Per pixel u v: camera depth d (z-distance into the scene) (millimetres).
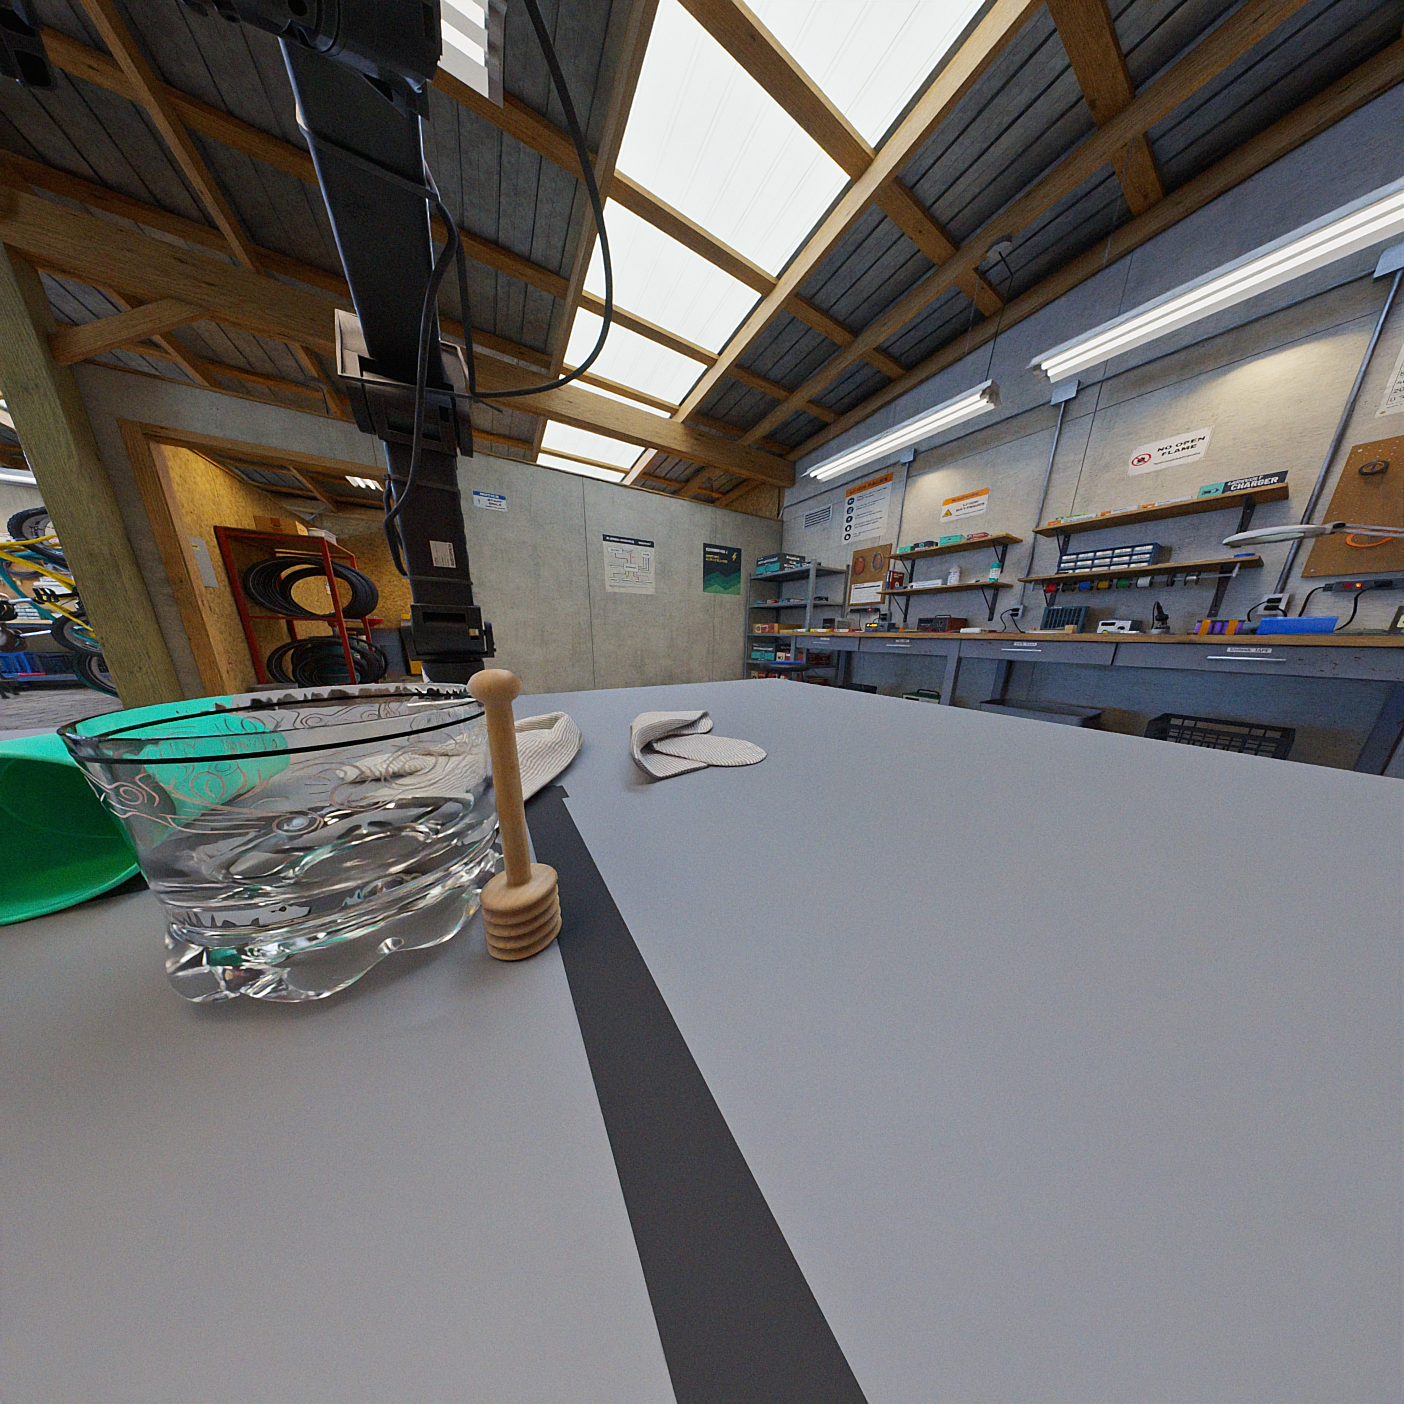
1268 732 1616
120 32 1132
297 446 2083
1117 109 1380
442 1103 74
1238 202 1537
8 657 3514
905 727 385
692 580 3550
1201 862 159
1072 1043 87
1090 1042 87
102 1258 55
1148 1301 53
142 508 1862
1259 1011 95
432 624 386
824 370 2594
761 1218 60
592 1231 59
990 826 186
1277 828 189
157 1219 59
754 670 4107
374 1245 57
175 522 1932
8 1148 67
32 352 1545
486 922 106
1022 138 1476
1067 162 1511
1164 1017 93
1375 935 120
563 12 1168
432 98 1341
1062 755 301
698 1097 75
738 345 2325
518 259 1877
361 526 4910
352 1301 52
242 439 1978
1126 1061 83
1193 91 1267
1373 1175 66
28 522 2004
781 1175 65
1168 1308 53
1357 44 1259
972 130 1451
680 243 1802
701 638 3744
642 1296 53
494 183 1585
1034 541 2194
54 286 1981
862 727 382
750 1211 61
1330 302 1401
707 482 4022
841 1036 88
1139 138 1460
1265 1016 94
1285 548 1534
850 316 2247
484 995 96
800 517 3744
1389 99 1278
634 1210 61
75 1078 77
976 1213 61
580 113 1386
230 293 1772
